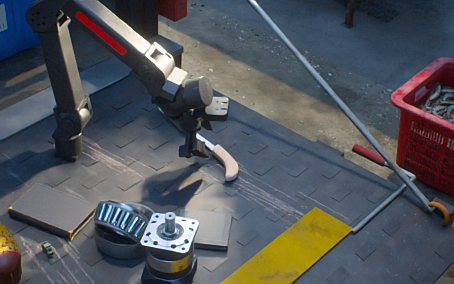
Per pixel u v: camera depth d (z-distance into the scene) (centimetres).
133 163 186.3
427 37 392.0
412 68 368.3
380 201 179.8
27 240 164.8
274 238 168.7
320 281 160.0
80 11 161.7
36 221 166.9
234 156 190.2
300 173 186.1
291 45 185.3
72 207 170.3
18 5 214.1
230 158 186.0
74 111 177.6
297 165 188.6
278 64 365.5
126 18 224.9
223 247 164.5
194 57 366.9
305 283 159.0
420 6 417.7
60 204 170.8
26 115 199.2
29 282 155.8
